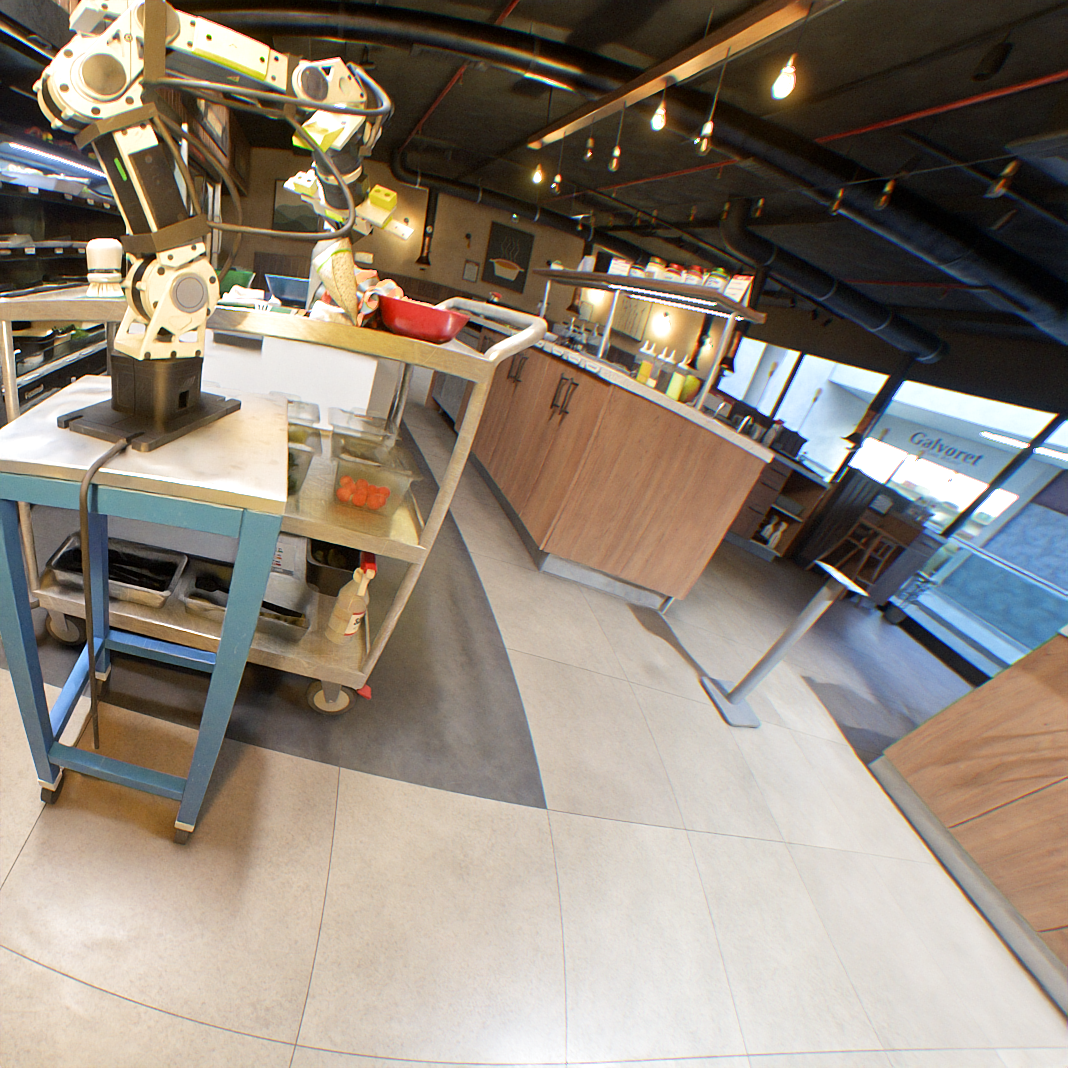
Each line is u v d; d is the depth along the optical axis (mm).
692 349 3640
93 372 2017
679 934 452
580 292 3863
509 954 573
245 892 763
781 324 2127
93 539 848
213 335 1394
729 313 661
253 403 579
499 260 4724
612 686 1053
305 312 697
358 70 287
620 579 1387
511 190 3819
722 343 692
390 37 1300
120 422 477
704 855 557
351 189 408
